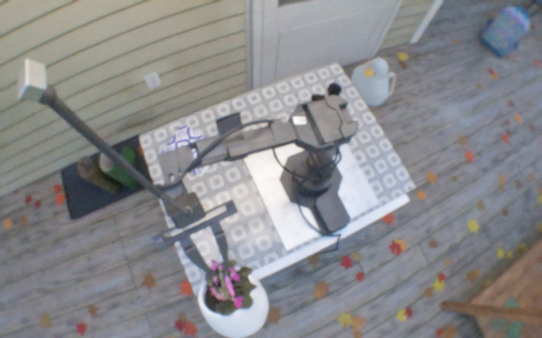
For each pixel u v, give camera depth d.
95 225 1.584
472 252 1.600
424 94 1.989
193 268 0.880
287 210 0.945
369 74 1.682
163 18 1.106
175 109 1.735
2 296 1.386
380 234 1.632
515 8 1.921
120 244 1.556
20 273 1.447
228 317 0.468
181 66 1.423
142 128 1.750
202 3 1.124
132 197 1.653
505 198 1.733
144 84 1.413
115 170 1.348
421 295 1.511
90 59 1.105
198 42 1.324
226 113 1.069
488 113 1.970
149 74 1.360
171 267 1.529
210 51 1.418
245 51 1.533
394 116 1.909
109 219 1.601
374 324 1.455
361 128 1.069
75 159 1.684
